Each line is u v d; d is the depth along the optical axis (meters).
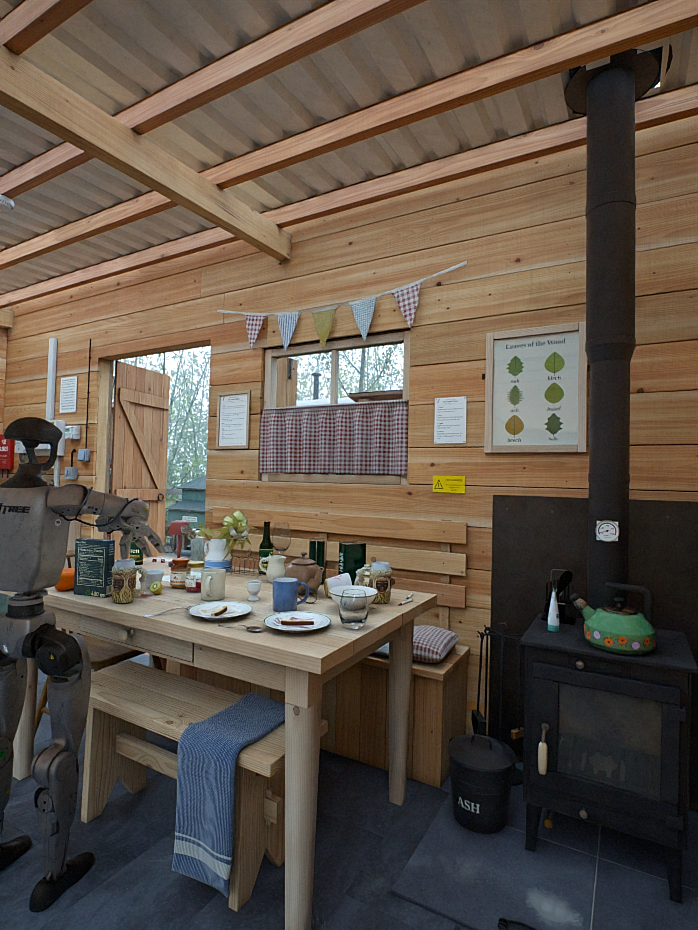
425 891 1.389
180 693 1.659
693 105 1.733
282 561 1.994
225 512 2.862
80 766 1.966
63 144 2.067
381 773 1.980
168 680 1.763
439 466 2.289
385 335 2.476
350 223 2.566
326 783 1.905
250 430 2.843
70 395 3.689
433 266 2.335
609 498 1.649
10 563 1.345
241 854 1.333
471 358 2.233
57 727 1.382
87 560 1.696
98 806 1.679
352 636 1.327
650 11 1.416
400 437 2.378
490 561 2.161
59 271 3.551
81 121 1.683
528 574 2.053
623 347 1.645
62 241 2.821
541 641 1.544
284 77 1.766
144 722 1.488
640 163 1.929
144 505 1.497
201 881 1.321
